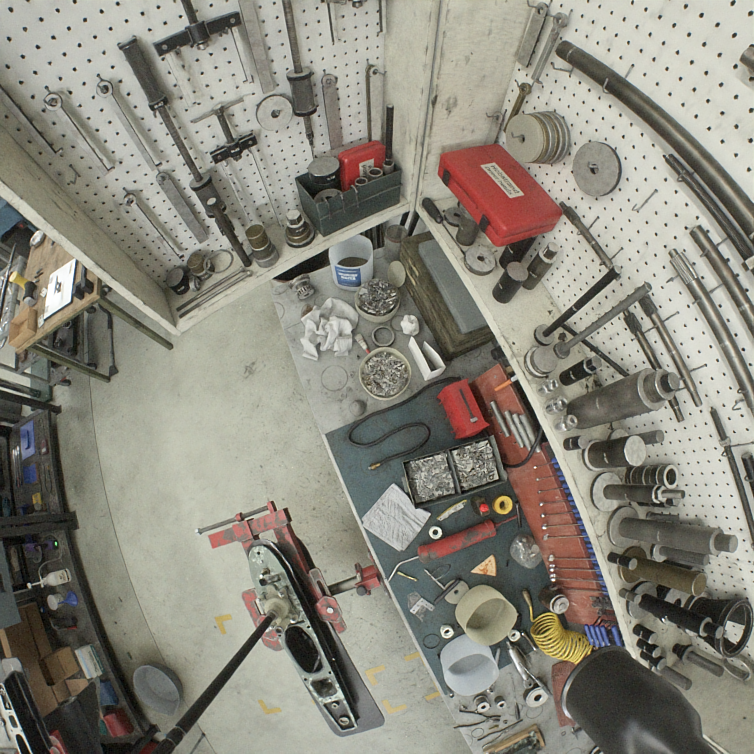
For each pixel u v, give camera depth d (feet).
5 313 4.129
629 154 1.137
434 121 1.757
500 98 1.675
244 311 7.089
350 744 4.302
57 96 0.744
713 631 0.936
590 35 0.898
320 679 2.280
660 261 1.270
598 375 2.106
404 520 3.107
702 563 1.261
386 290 3.599
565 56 1.017
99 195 1.348
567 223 1.811
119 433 6.231
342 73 1.568
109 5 0.608
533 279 2.176
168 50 0.872
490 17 1.084
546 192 1.816
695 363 1.260
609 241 1.552
